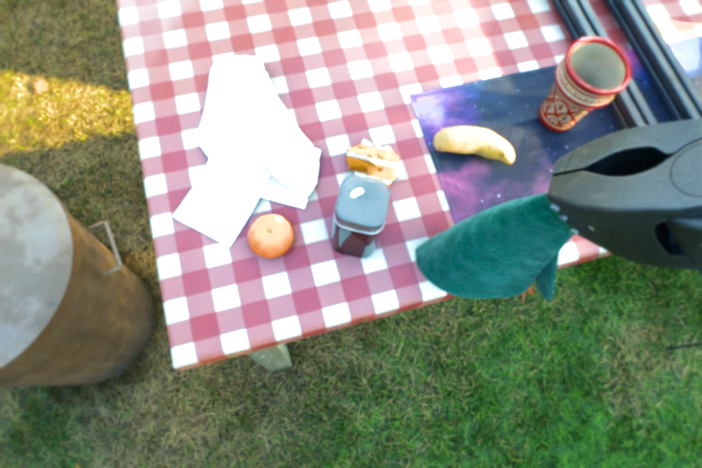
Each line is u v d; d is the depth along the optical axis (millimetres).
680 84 701
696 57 756
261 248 584
